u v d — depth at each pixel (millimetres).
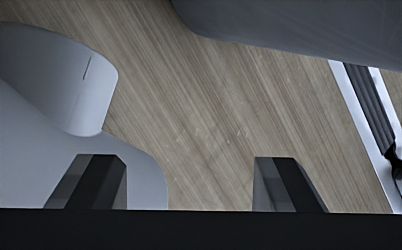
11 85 311
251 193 510
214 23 417
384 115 609
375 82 595
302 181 116
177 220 67
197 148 470
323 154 561
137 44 428
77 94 321
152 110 441
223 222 67
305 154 546
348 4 327
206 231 65
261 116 508
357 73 577
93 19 406
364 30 332
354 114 581
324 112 556
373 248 63
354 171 591
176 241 63
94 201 104
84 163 125
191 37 456
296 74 529
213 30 424
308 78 539
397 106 624
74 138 319
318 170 559
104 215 68
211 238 64
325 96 555
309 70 539
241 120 495
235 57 485
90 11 404
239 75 489
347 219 68
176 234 64
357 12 327
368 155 602
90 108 328
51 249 61
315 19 351
